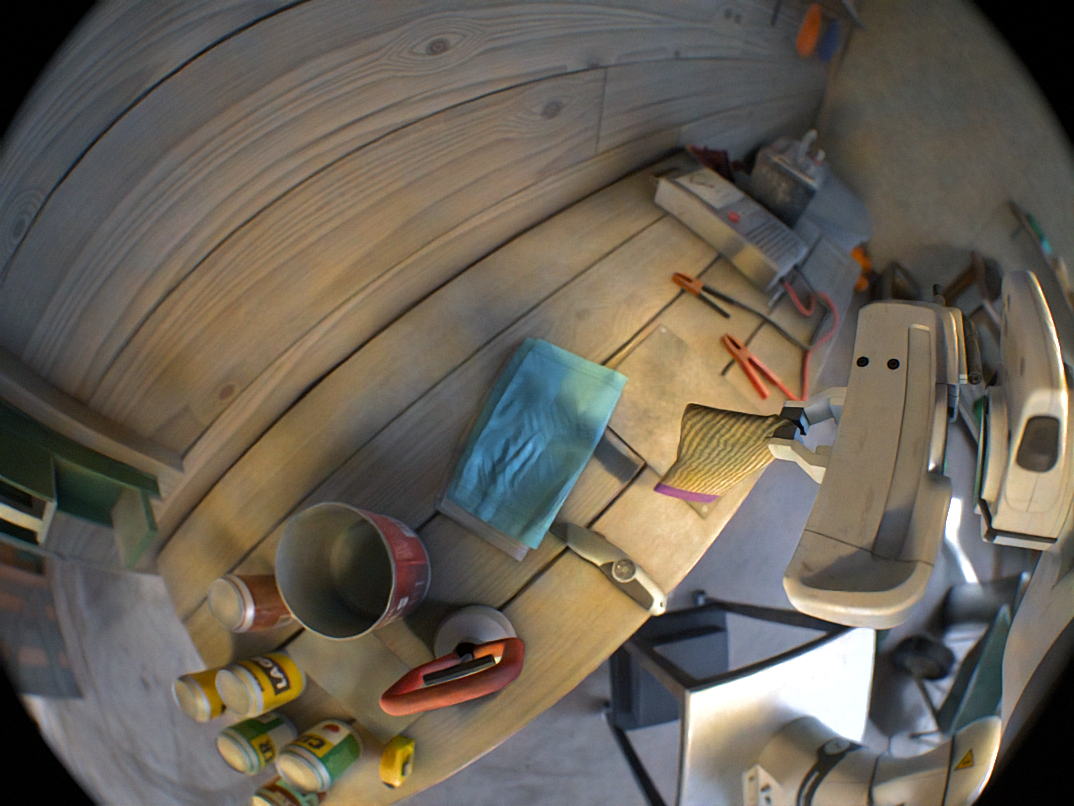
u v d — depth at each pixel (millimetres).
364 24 182
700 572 1145
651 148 666
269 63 155
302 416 462
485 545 404
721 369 494
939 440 94
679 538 405
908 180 1146
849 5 188
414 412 465
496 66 312
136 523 228
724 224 536
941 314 120
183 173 169
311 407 468
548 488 418
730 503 420
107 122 68
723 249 570
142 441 269
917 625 921
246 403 405
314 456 440
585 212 617
